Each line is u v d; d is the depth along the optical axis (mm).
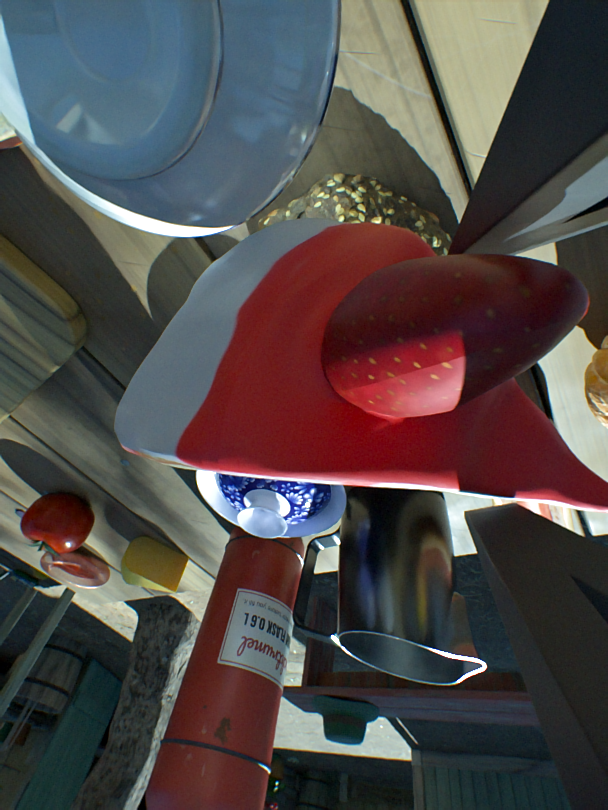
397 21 152
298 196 197
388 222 172
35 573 2033
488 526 68
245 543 365
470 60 155
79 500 407
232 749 253
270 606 324
